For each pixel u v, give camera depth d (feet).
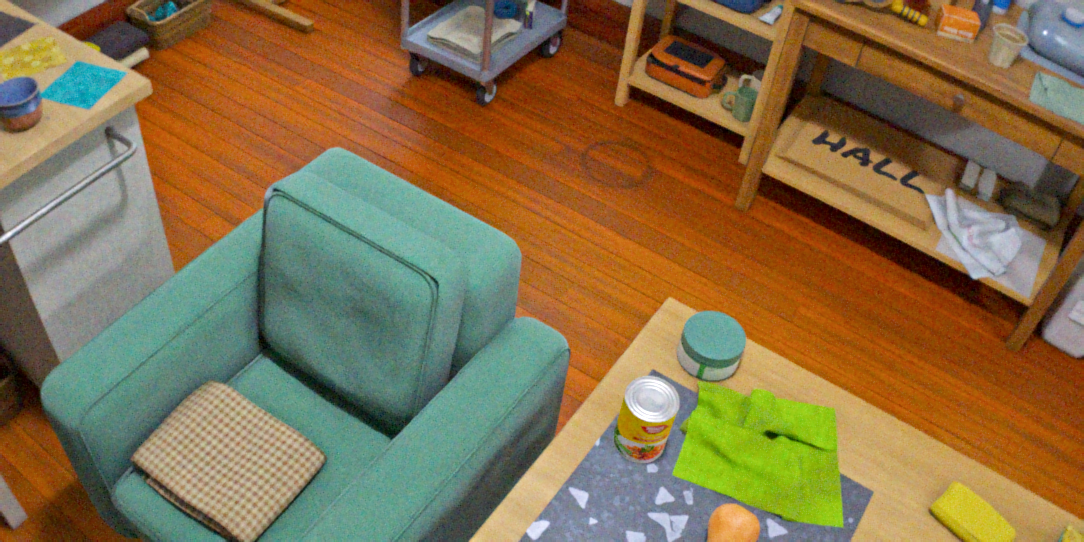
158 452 5.027
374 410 5.303
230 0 11.241
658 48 9.917
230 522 4.773
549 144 9.690
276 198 5.034
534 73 10.572
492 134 9.725
